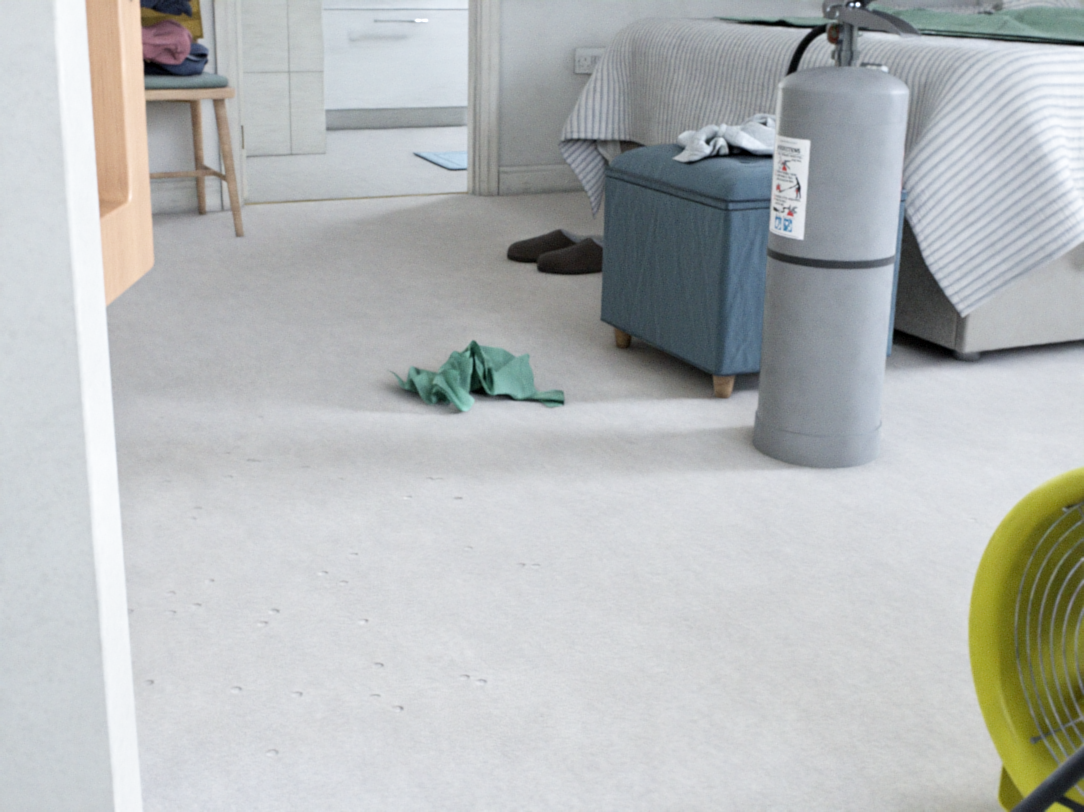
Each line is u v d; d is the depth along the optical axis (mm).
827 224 2188
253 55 5692
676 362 2894
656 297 2774
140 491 2138
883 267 2230
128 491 2137
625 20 4974
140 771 1401
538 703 1548
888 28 2090
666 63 3658
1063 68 2719
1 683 561
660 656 1659
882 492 2194
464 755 1443
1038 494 1167
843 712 1540
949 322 2868
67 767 573
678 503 2134
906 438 2451
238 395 2619
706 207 2573
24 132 498
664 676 1612
